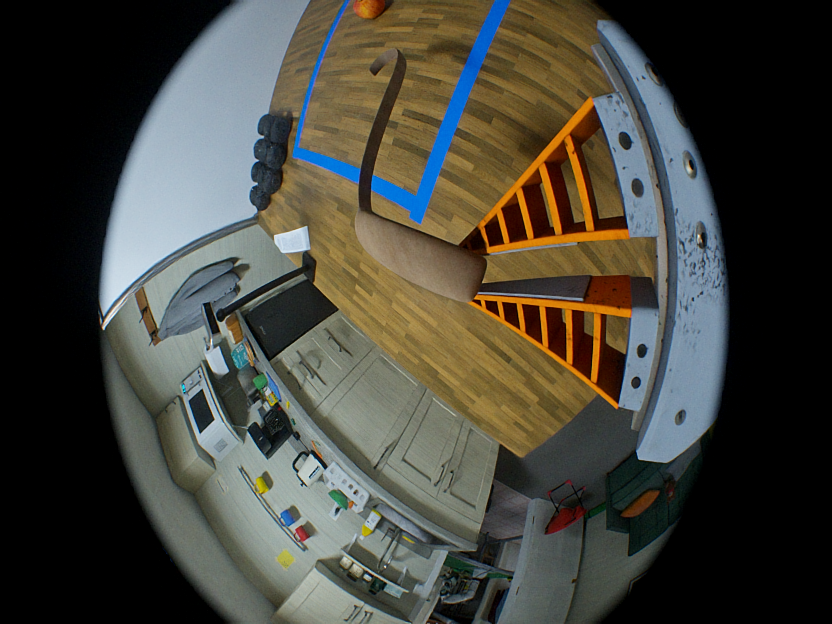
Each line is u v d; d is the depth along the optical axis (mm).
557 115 170
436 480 1024
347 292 500
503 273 310
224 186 417
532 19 87
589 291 57
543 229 70
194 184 287
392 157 321
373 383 1346
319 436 922
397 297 431
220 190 408
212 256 790
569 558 850
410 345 462
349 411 1141
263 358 1040
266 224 606
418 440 1183
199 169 279
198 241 399
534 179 60
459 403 457
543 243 62
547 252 262
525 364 344
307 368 1148
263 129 378
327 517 1024
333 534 950
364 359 1440
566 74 123
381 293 448
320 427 988
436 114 257
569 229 56
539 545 1101
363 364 1407
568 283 69
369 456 1003
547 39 101
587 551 831
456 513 902
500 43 149
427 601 1416
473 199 290
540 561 948
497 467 1666
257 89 303
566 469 1274
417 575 892
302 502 1015
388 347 499
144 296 293
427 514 862
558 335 79
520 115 200
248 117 349
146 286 304
